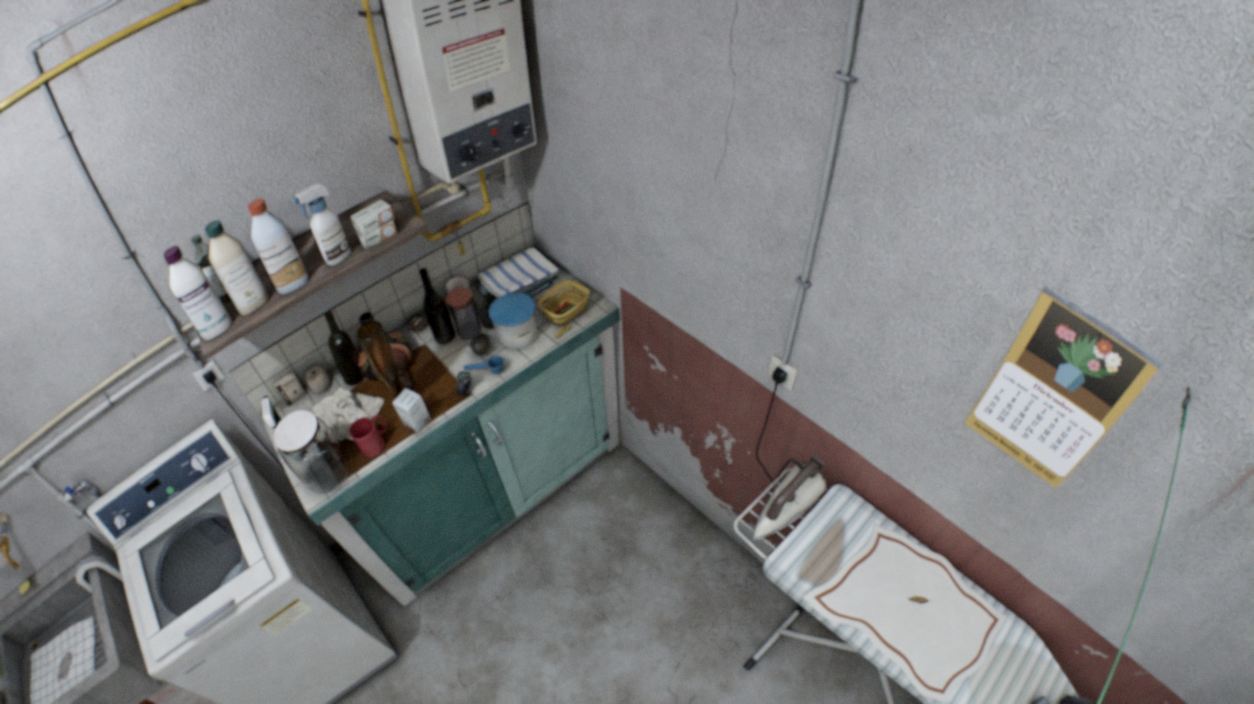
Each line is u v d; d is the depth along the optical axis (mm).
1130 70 552
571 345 1950
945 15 734
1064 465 961
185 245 1289
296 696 1619
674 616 2117
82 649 1152
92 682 1041
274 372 1702
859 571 1358
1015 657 1139
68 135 893
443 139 1508
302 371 1784
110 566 1317
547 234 2152
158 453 1497
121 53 905
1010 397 1007
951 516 1300
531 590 2205
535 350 1902
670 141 1394
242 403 1673
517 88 1584
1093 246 737
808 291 1318
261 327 1600
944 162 887
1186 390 678
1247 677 668
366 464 1603
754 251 1386
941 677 1139
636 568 2264
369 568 1858
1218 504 683
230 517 1426
